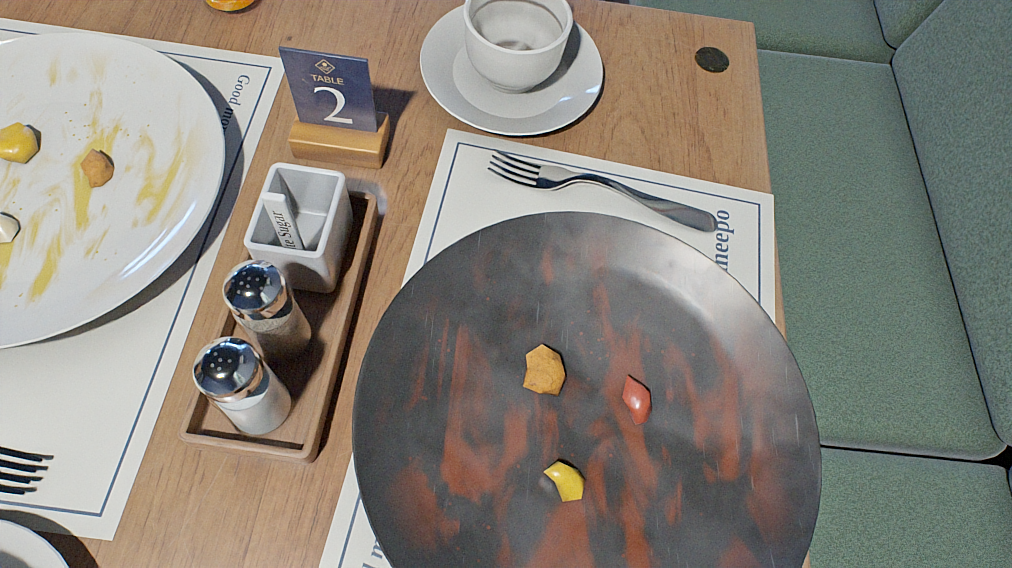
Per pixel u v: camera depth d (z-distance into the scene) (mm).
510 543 368
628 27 598
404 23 579
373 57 557
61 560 349
